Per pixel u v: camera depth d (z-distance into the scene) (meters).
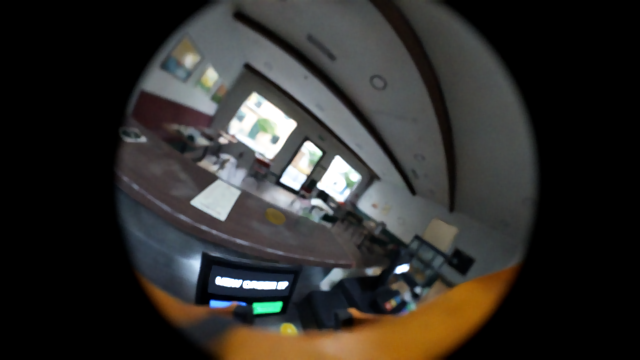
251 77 3.235
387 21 0.561
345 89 2.033
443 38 0.458
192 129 1.128
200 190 0.285
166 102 0.976
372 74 1.393
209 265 0.158
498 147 0.780
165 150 0.256
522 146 0.458
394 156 3.266
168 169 0.223
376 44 0.931
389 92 1.516
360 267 2.710
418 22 0.468
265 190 3.667
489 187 1.312
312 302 0.309
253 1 0.653
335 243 0.581
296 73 2.265
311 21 0.928
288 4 0.713
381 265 3.473
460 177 1.859
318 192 5.399
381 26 0.695
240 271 0.197
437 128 1.455
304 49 1.489
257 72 2.812
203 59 1.177
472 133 1.016
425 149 2.081
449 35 0.399
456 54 0.497
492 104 0.553
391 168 4.192
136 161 0.125
